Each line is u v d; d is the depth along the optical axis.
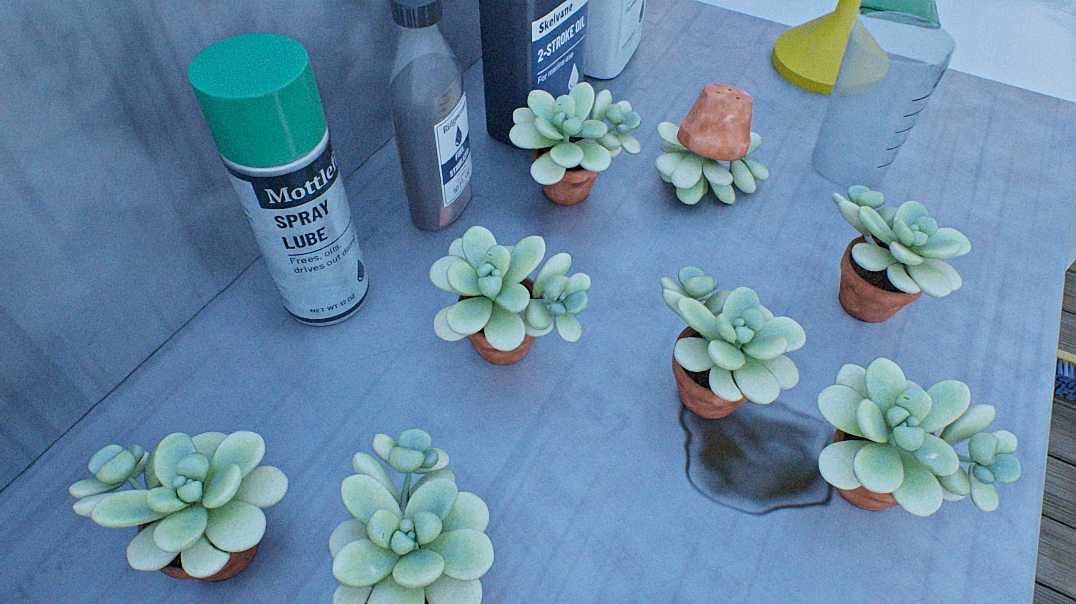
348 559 0.340
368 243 0.594
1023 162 0.673
